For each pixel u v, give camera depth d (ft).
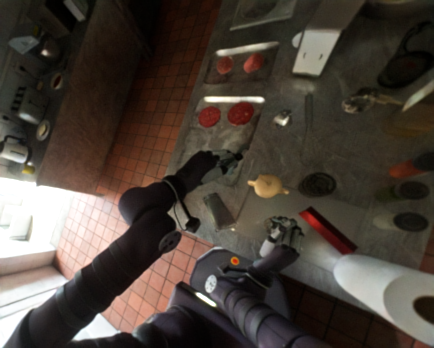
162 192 1.109
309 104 1.980
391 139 1.672
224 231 2.264
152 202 1.030
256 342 0.977
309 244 1.835
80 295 0.827
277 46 2.284
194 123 2.722
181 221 2.577
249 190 2.200
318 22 1.617
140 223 0.945
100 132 6.392
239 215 2.209
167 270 5.496
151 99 7.040
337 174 1.820
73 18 5.143
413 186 1.351
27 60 5.601
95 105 5.924
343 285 1.575
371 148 1.729
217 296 1.430
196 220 1.011
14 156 4.984
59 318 0.812
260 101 2.284
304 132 2.021
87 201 7.925
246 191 2.216
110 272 0.850
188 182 1.194
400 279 1.073
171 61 6.857
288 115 1.953
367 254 1.624
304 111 2.055
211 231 2.344
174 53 6.850
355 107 1.821
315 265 1.785
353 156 1.783
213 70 2.725
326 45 1.688
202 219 2.430
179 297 2.099
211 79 2.716
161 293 5.474
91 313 0.834
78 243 7.738
